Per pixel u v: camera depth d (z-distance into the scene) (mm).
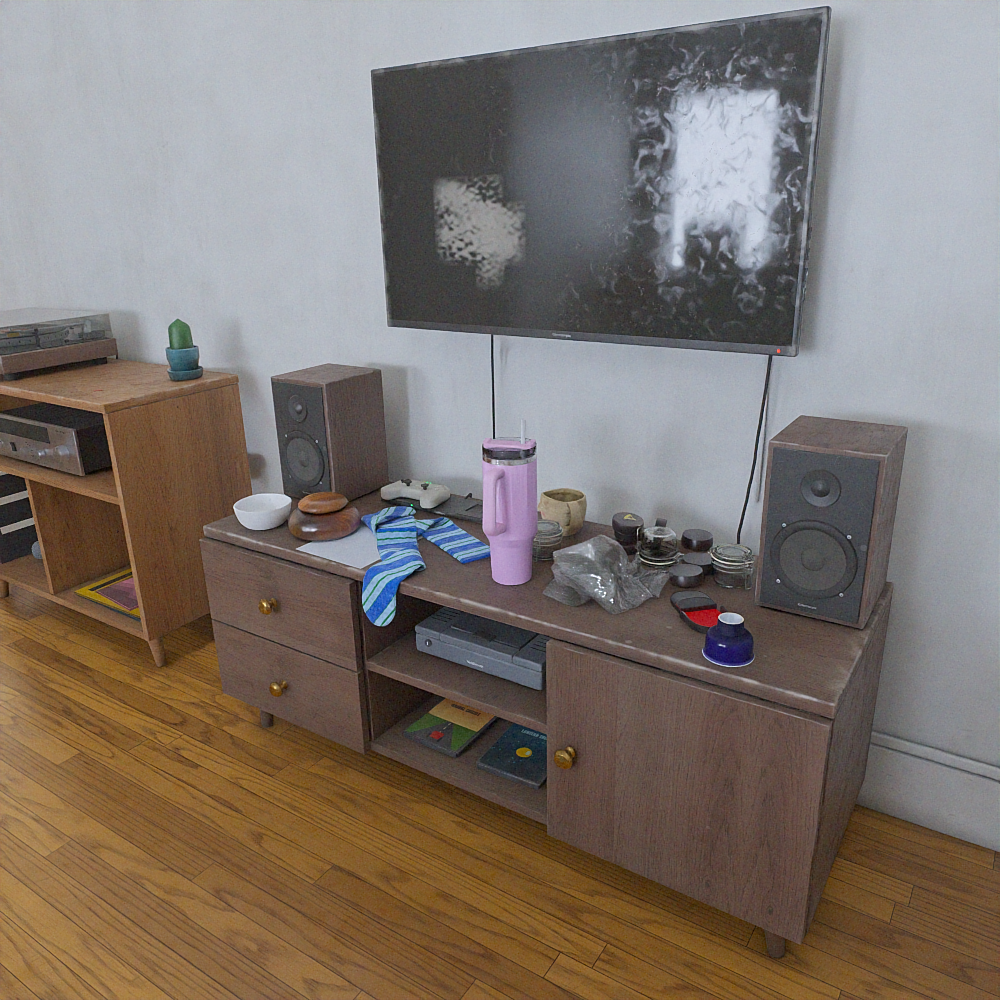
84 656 2310
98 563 2489
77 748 1913
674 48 1369
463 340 1897
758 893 1245
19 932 1424
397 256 1809
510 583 1470
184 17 2082
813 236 1426
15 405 2649
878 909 1426
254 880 1523
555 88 1501
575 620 1345
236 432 2277
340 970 1339
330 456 1831
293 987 1312
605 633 1302
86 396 2025
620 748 1311
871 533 1234
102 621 2265
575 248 1571
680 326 1502
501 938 1390
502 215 1635
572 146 1516
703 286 1458
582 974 1321
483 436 1946
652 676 1237
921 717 1566
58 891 1509
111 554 2520
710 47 1338
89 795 1757
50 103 2480
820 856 1229
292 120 1986
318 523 1668
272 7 1921
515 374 1846
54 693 2135
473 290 1725
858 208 1376
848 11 1303
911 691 1562
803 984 1294
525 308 1669
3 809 1722
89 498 2431
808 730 1121
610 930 1400
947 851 1547
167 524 2140
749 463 1608
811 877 1200
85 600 2348
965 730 1528
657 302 1513
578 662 1307
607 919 1421
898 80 1293
